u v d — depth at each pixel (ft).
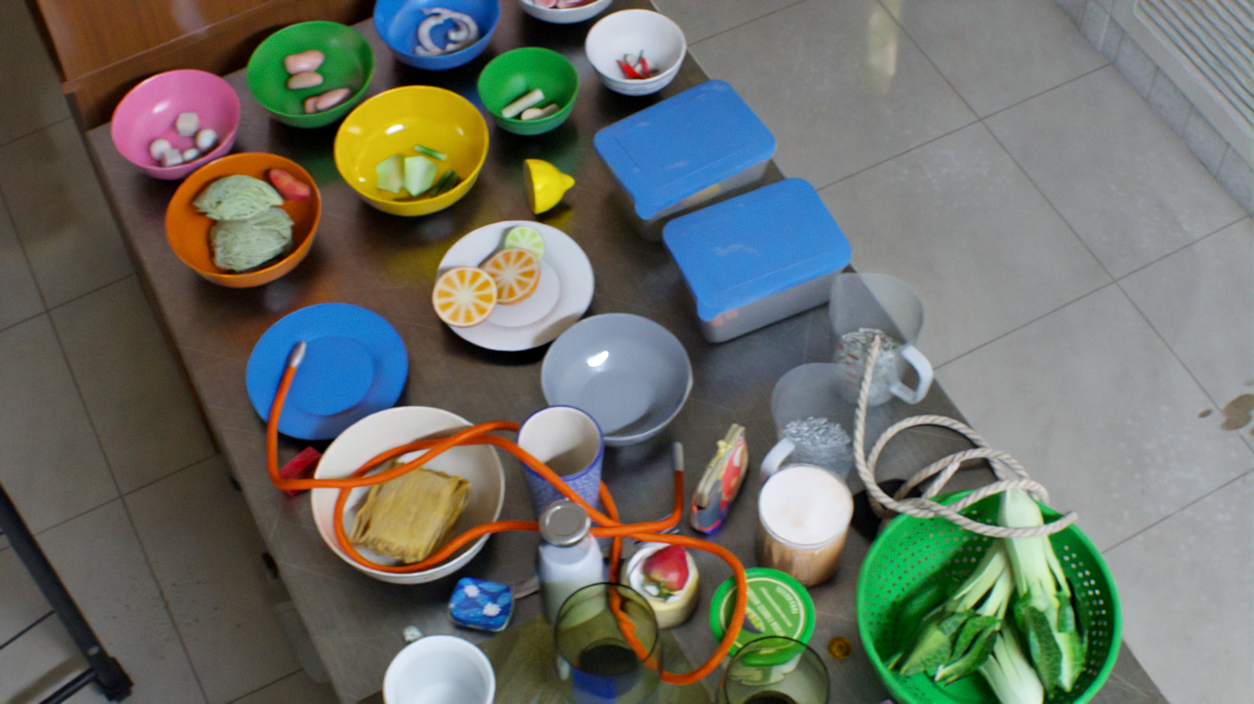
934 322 9.279
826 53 10.364
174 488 8.784
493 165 6.506
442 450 5.486
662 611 5.370
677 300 6.154
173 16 6.587
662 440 5.840
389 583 5.561
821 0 10.610
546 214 6.374
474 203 6.408
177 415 9.026
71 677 8.210
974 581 5.191
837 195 9.763
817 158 9.913
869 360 5.489
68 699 8.147
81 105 6.691
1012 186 9.786
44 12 6.259
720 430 5.858
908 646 5.129
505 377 5.987
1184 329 9.231
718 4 10.600
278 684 8.187
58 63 6.625
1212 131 9.644
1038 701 5.013
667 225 6.004
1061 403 8.986
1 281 9.529
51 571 6.989
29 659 8.263
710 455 5.805
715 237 5.965
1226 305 9.315
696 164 6.145
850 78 10.250
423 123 6.513
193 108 6.614
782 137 10.003
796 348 6.035
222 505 8.727
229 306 6.170
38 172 9.962
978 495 5.156
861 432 5.373
